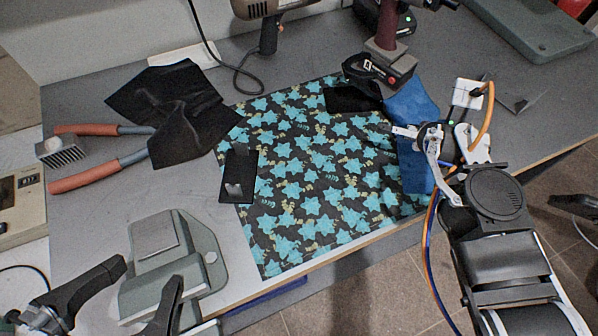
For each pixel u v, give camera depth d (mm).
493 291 315
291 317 1234
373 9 771
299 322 1226
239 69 696
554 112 677
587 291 1314
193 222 514
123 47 683
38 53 621
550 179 1584
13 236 586
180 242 438
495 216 319
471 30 811
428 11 847
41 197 620
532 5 823
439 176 358
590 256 1389
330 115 654
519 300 322
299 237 521
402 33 772
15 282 586
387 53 658
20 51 605
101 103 655
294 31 790
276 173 581
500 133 644
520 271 300
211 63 705
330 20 816
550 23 786
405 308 1262
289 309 1248
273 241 517
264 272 491
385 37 646
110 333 444
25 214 601
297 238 520
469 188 335
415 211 550
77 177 541
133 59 715
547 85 717
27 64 629
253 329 1209
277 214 540
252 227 527
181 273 389
